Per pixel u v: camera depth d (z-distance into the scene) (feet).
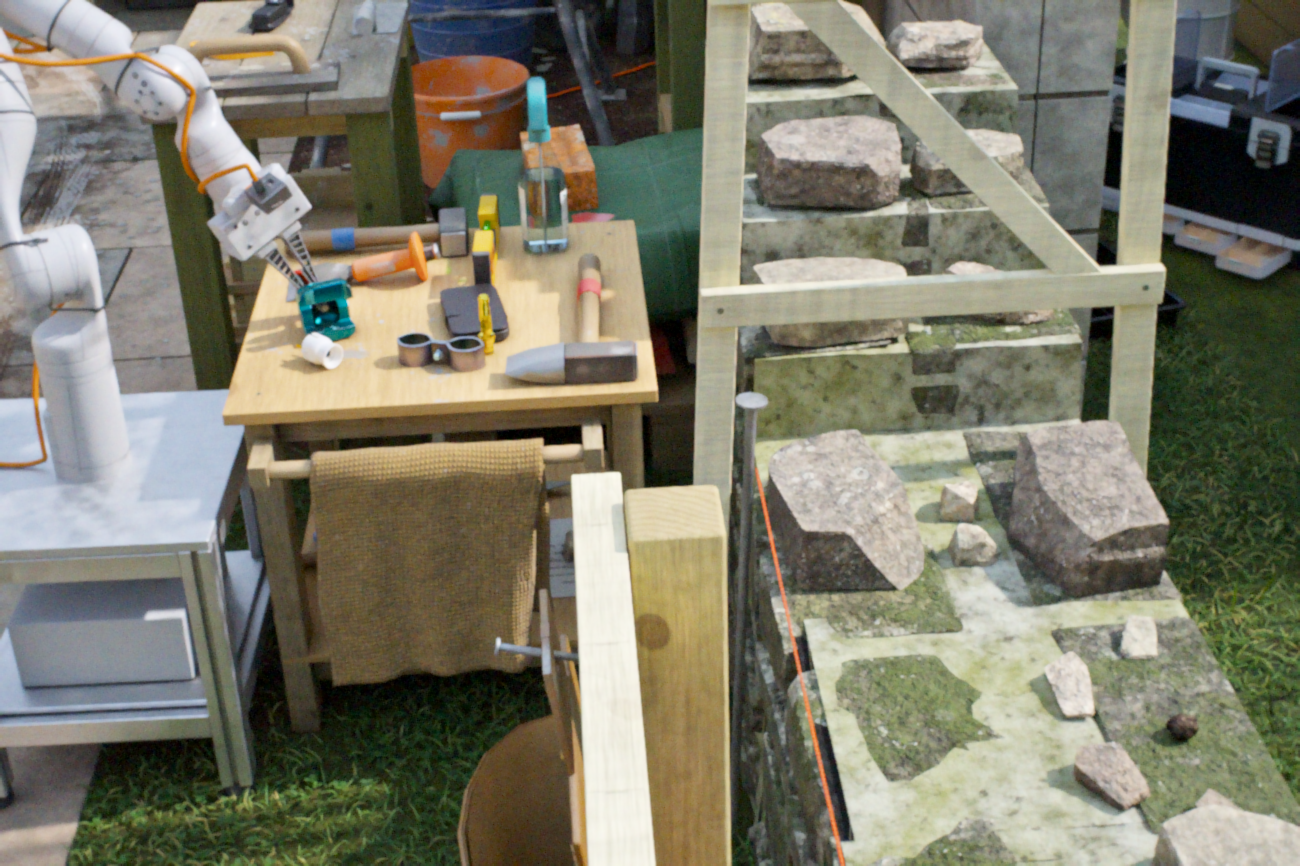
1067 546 6.466
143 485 7.682
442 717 8.338
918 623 6.352
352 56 9.665
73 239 7.308
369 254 8.828
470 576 7.655
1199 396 10.799
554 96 16.051
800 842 5.967
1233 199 12.535
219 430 8.085
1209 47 14.330
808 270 7.591
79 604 7.830
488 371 7.696
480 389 7.555
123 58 7.344
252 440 7.578
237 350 9.994
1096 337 11.531
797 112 8.119
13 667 8.006
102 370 7.547
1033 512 6.681
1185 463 10.178
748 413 6.590
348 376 7.697
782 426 7.547
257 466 7.349
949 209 7.786
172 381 11.478
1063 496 6.584
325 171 10.833
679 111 11.382
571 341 7.922
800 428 7.557
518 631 7.763
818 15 6.379
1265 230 12.485
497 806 3.220
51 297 7.308
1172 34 6.551
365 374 7.708
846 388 7.478
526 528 7.536
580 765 2.968
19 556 7.293
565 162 10.149
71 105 16.289
